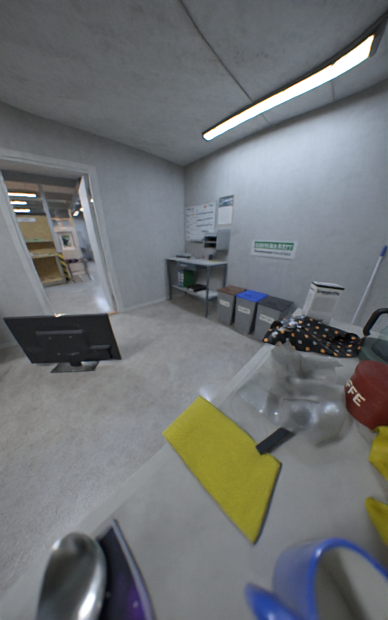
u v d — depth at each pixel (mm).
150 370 1431
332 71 787
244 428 245
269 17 631
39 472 690
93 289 3722
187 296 3382
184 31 686
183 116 1343
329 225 1373
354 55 709
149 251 2554
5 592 422
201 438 226
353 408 253
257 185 1727
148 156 2018
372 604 86
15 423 894
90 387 1222
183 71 899
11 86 923
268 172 1596
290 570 93
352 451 205
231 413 268
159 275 2857
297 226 1575
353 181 1142
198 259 2583
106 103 1140
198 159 2186
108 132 1528
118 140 1688
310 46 718
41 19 661
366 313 1359
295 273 1740
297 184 1446
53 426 916
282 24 649
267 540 133
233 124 1374
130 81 959
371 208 1120
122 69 869
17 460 719
